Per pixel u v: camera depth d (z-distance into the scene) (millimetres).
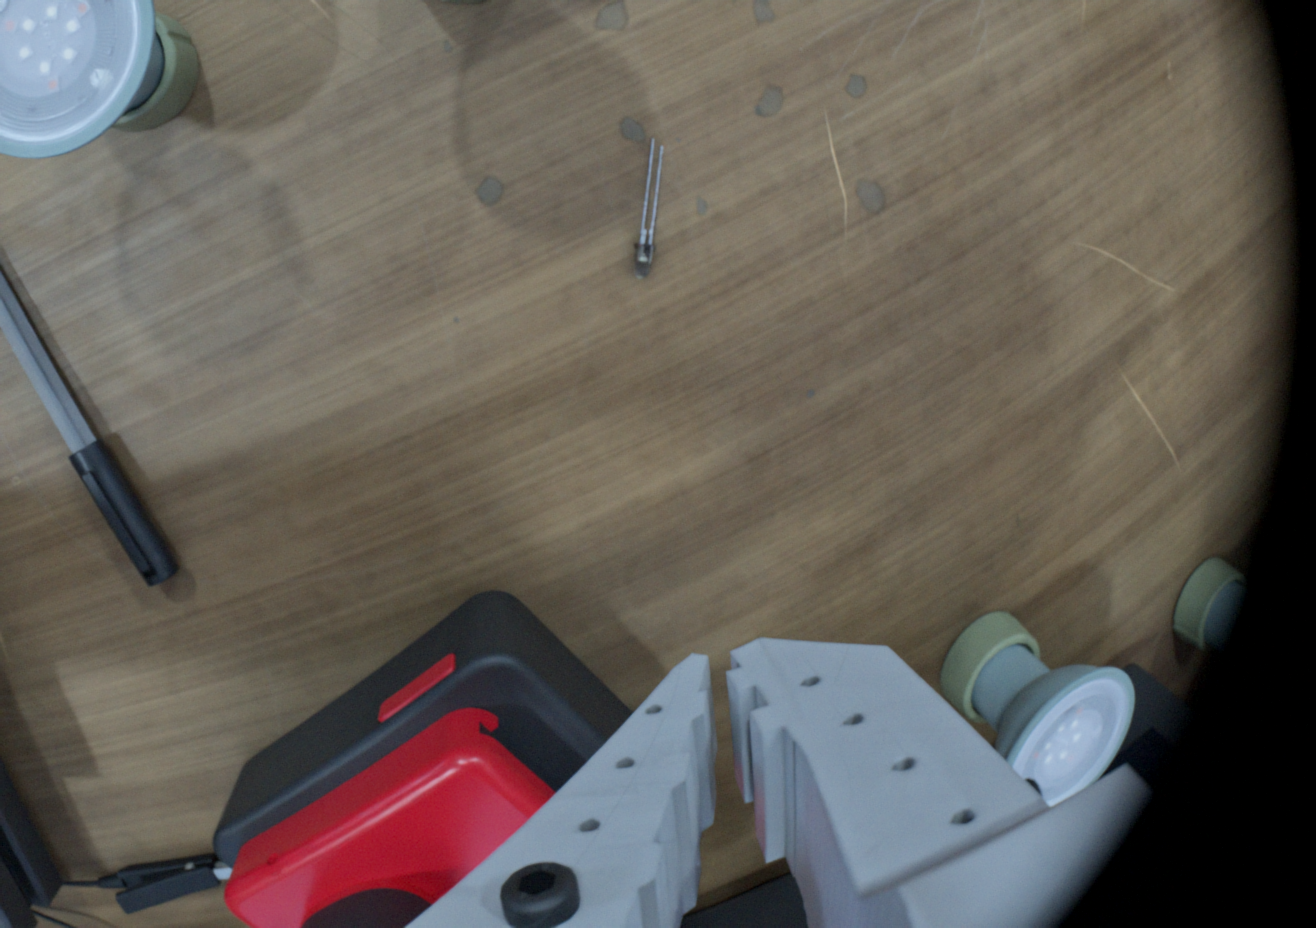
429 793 173
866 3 197
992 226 194
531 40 217
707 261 212
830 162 203
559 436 223
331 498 236
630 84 213
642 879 53
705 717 76
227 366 238
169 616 248
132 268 241
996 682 176
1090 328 187
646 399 218
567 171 218
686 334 215
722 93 208
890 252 201
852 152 202
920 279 200
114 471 238
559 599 226
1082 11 180
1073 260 188
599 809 65
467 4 219
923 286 200
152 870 253
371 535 235
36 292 247
